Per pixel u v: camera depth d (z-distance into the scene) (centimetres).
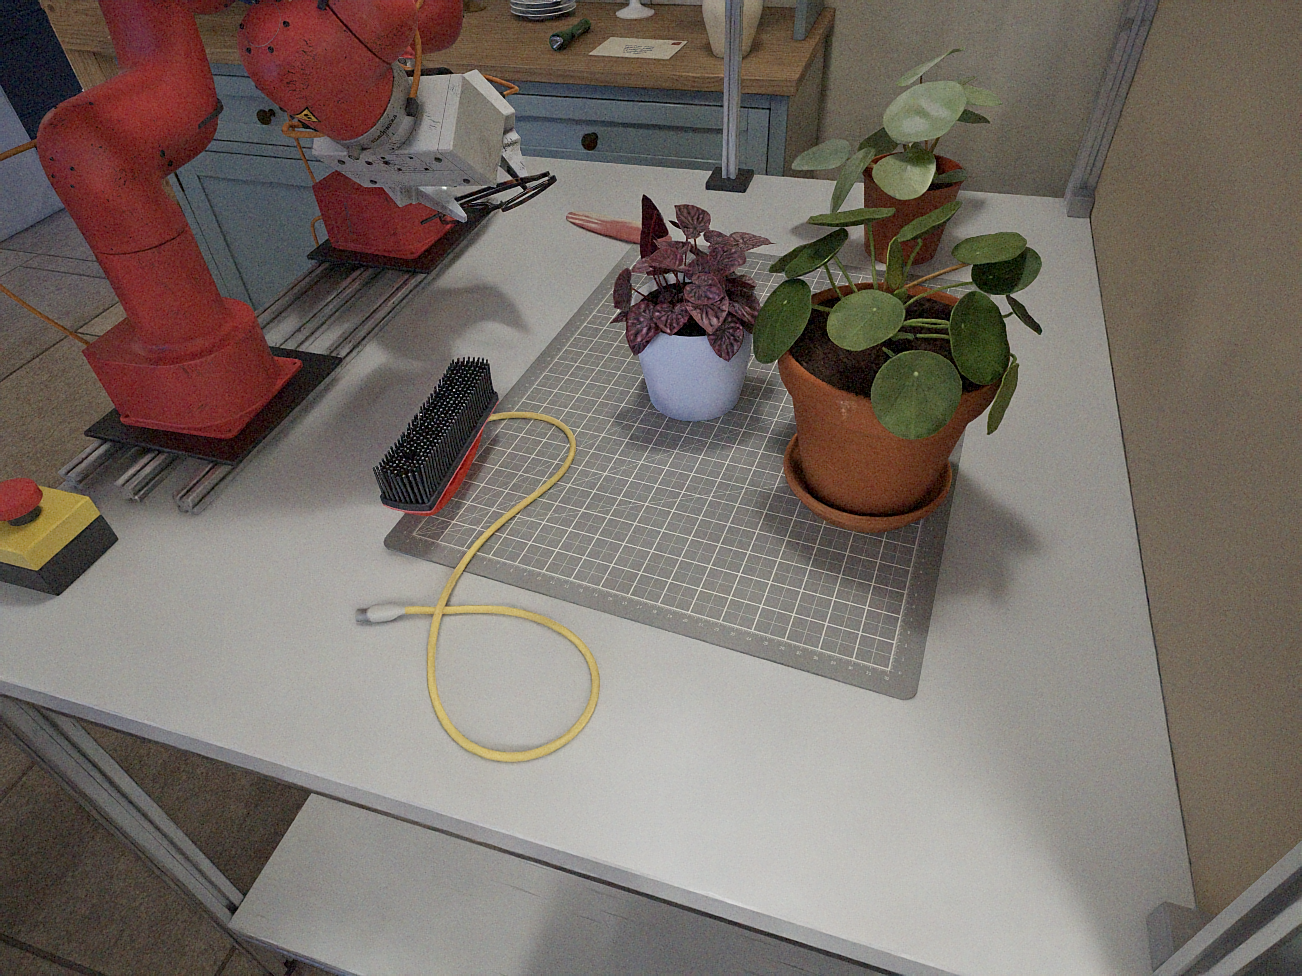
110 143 65.3
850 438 61.1
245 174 193.9
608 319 95.9
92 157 64.7
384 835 114.6
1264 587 46.2
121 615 66.9
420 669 61.6
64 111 64.2
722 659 61.0
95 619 66.7
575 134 163.2
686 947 102.4
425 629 64.3
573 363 89.7
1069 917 47.2
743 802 52.9
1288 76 55.8
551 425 81.9
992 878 48.9
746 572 66.7
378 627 64.7
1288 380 47.9
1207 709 50.4
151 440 79.3
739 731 56.6
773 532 69.8
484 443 80.3
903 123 89.7
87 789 82.7
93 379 242.9
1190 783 50.9
